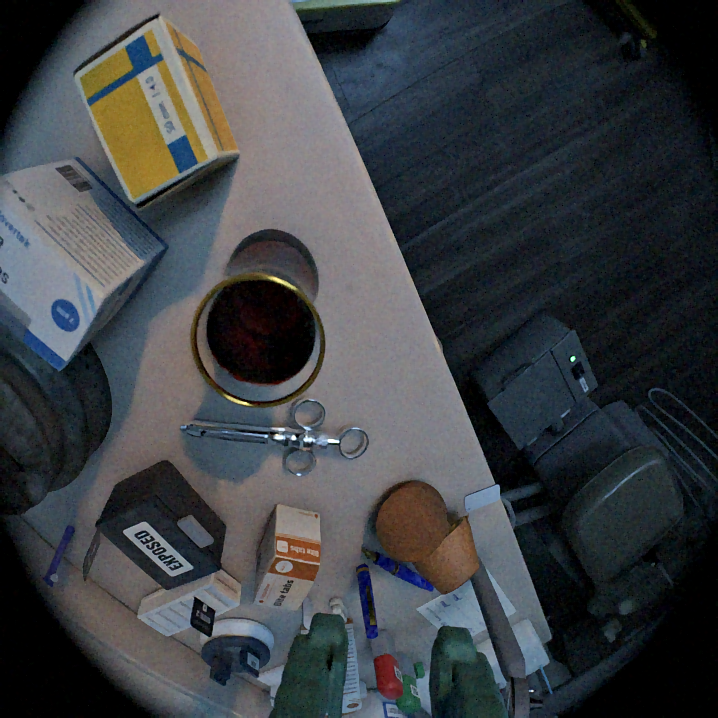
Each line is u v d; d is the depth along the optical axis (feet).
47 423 0.643
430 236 3.726
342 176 0.718
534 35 3.076
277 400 0.562
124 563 1.071
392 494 1.046
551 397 4.105
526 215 3.789
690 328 4.879
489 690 0.583
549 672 4.624
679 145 3.697
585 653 7.611
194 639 1.302
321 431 0.942
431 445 1.045
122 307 0.690
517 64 3.168
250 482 0.999
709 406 5.787
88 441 0.748
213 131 0.513
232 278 0.470
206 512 0.982
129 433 0.878
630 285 4.371
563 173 3.658
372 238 0.777
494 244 3.868
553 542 4.524
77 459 0.744
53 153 0.607
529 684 2.890
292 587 0.966
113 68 0.428
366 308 0.840
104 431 0.845
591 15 3.036
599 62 3.235
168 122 0.469
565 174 3.666
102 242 0.534
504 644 1.039
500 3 2.933
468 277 3.978
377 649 1.382
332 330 0.850
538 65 3.192
